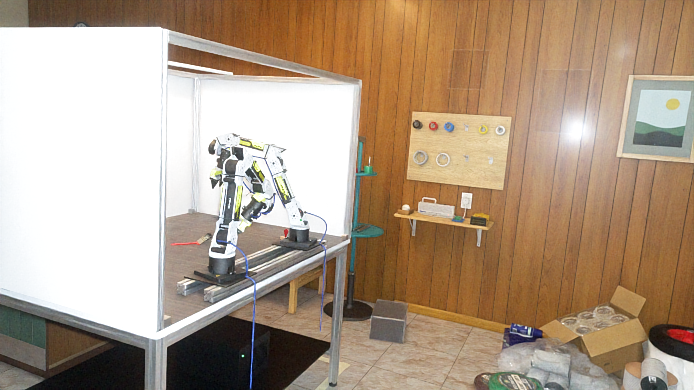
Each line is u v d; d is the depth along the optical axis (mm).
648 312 3306
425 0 3689
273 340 2815
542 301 3574
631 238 3299
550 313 3560
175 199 2983
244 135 2935
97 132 1445
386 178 3967
